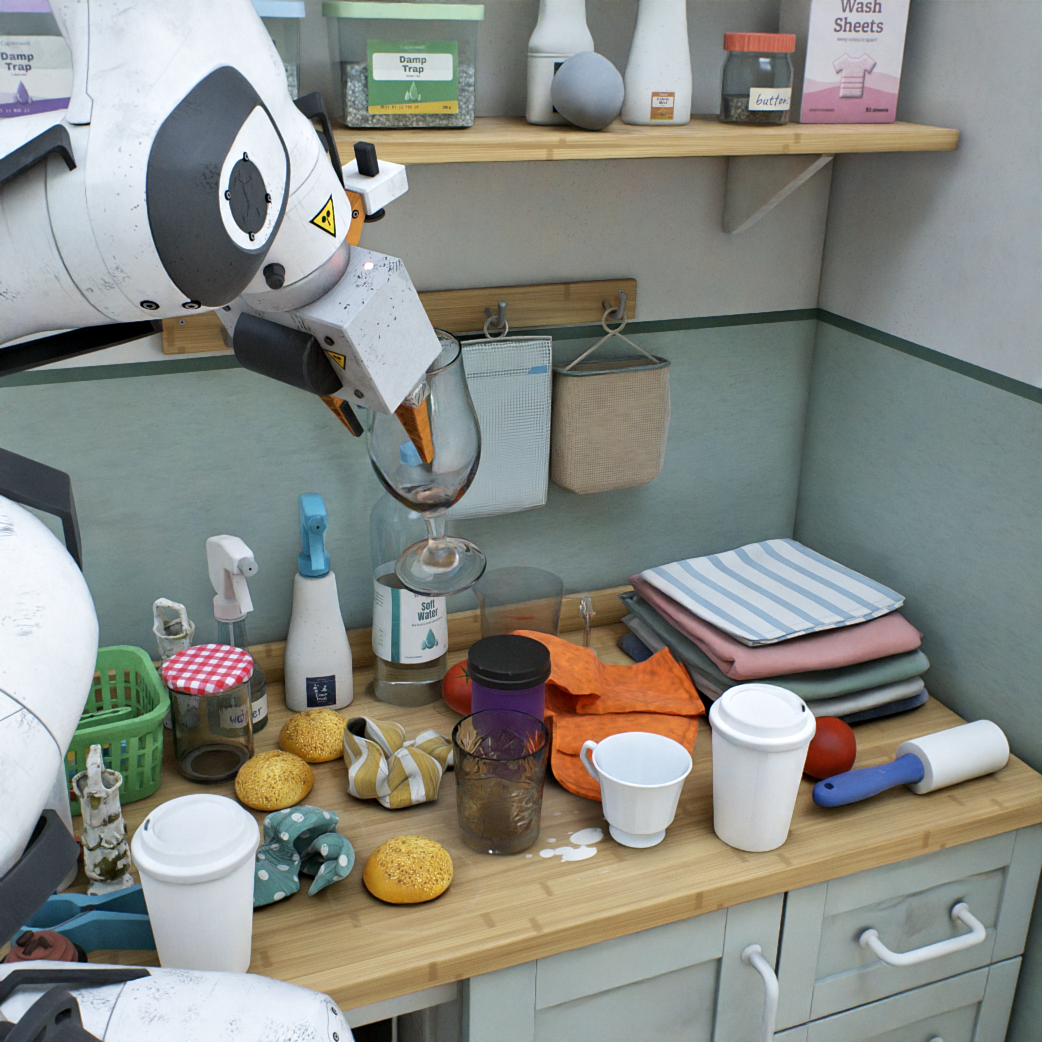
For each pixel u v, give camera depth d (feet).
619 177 4.561
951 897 4.179
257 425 4.373
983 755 4.115
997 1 4.023
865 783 3.966
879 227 4.684
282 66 2.048
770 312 5.011
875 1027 4.240
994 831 4.058
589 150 3.729
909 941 4.176
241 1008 2.279
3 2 3.220
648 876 3.696
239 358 2.438
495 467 4.596
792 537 5.463
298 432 4.439
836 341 5.007
